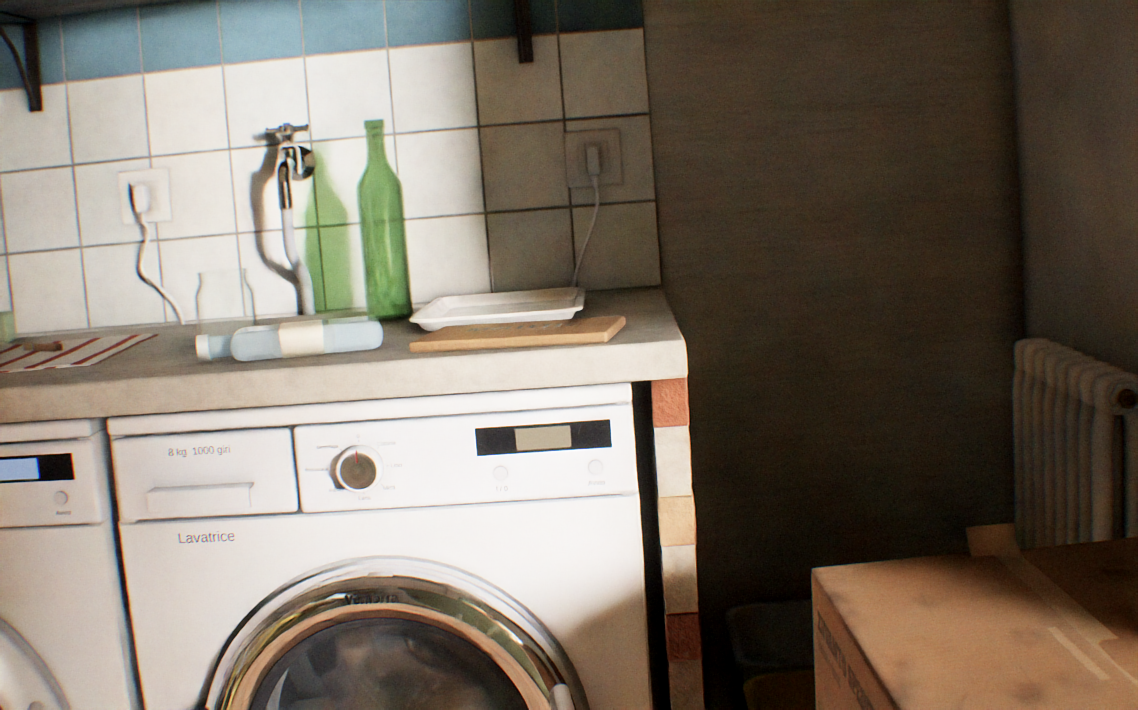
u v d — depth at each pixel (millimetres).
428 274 2104
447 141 2078
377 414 1524
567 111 2064
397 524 1541
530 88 2062
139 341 1861
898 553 2130
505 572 1542
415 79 2068
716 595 2151
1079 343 1821
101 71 2087
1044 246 1949
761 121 2057
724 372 2107
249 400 1470
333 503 1537
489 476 1525
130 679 1597
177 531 1554
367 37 2063
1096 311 1743
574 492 1523
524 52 2038
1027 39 1940
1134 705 885
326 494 1536
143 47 2080
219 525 1551
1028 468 1789
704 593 2152
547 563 1539
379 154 1880
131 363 1618
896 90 2042
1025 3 1931
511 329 1556
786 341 2097
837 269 2080
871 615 1132
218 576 1559
